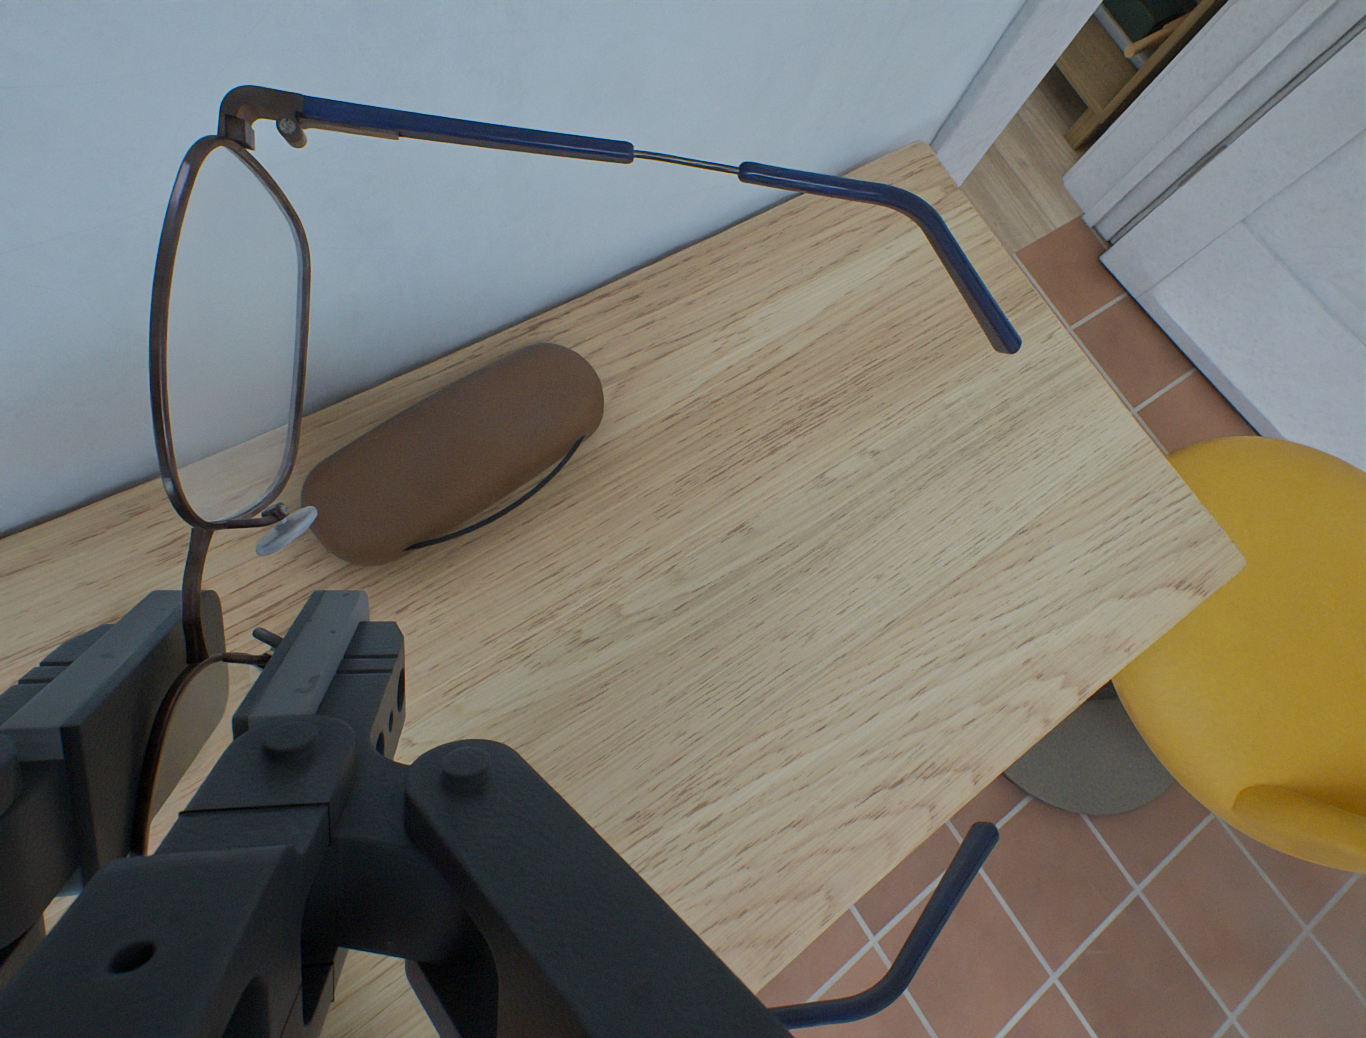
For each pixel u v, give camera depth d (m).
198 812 0.079
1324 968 1.346
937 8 0.476
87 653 0.105
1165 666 0.916
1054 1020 1.221
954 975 1.205
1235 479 1.003
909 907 1.217
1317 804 0.852
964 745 0.455
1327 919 1.372
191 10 0.241
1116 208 1.656
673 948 0.069
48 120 0.246
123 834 0.103
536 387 0.415
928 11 0.473
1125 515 0.527
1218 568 0.531
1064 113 1.781
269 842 0.076
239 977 0.062
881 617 0.466
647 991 0.065
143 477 0.422
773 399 0.491
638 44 0.352
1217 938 1.318
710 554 0.452
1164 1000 1.269
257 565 0.396
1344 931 1.372
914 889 1.226
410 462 0.388
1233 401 1.637
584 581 0.431
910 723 0.451
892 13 0.451
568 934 0.069
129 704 0.102
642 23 0.343
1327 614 0.963
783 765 0.428
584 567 0.433
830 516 0.477
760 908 0.405
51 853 0.092
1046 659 0.483
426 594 0.410
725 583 0.449
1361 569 0.994
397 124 0.116
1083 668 0.487
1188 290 1.578
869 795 0.434
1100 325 1.638
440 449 0.393
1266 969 1.322
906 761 0.444
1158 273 1.602
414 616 0.406
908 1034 1.167
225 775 0.084
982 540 0.496
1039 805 1.312
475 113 0.331
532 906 0.072
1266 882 1.366
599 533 0.440
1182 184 1.532
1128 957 1.275
